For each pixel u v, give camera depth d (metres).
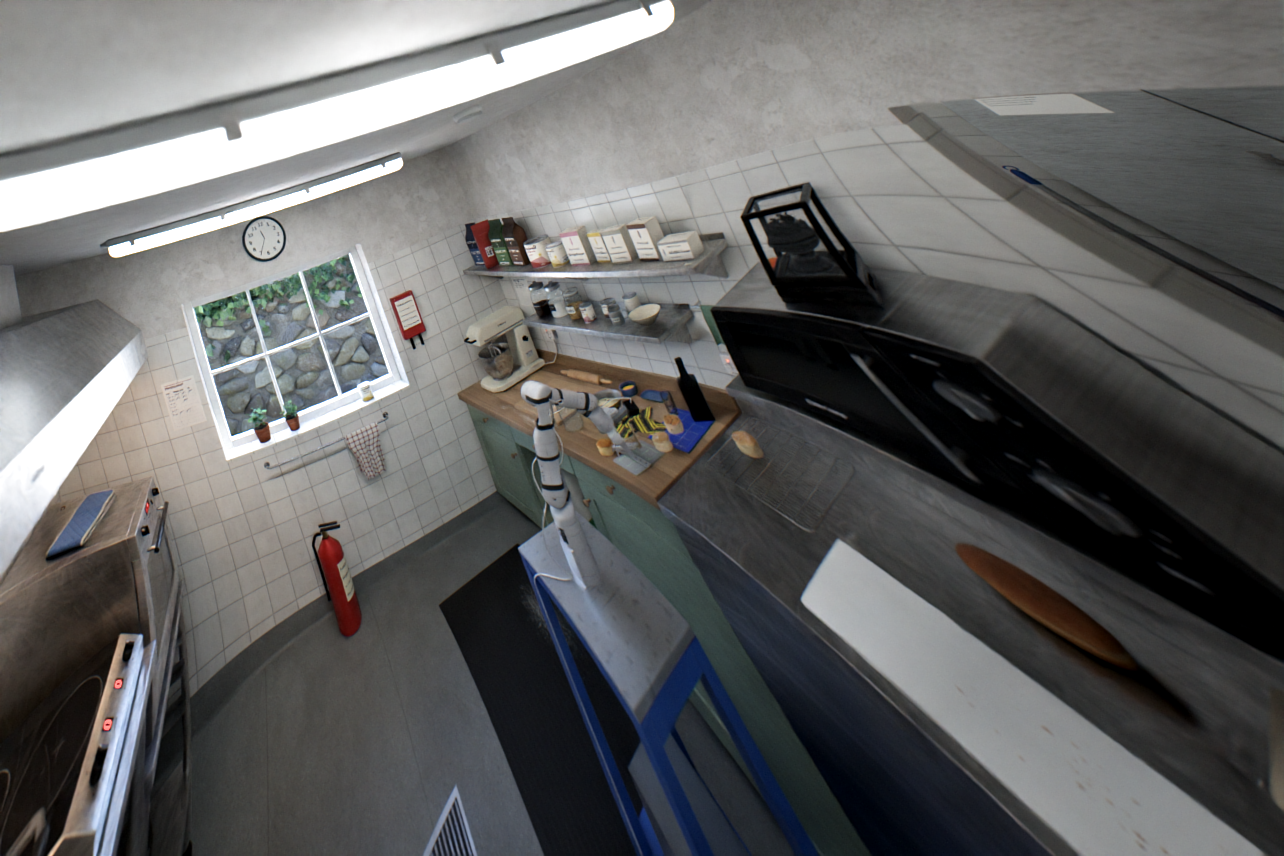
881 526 1.052
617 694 1.023
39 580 1.360
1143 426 0.763
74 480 2.050
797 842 0.976
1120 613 0.960
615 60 1.885
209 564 1.973
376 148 1.712
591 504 1.563
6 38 0.282
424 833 1.366
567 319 2.165
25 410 0.925
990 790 0.821
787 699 1.055
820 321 0.910
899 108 0.970
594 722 1.200
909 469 0.850
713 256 1.396
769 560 1.024
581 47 0.719
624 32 0.757
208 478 2.201
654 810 1.127
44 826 0.949
